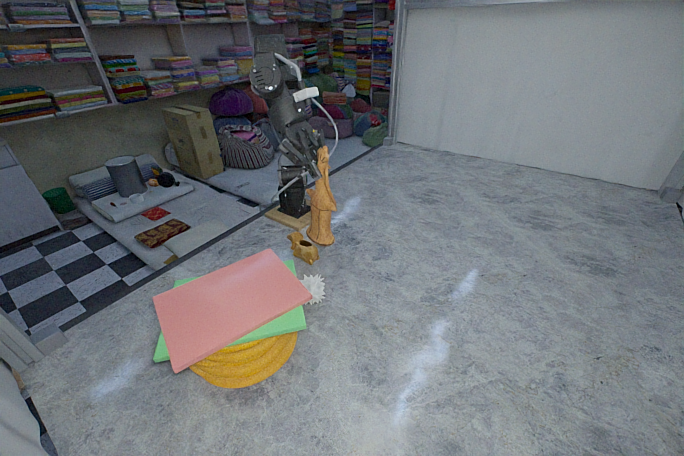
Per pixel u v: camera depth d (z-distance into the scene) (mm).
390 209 998
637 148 1029
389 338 593
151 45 3028
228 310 504
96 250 2321
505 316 628
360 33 4056
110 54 2796
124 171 2572
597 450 431
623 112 1008
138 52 2961
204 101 3643
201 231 1933
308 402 497
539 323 612
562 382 512
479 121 1280
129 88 2702
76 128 2778
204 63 3423
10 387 499
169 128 3068
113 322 645
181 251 1792
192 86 3093
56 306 1859
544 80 1091
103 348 593
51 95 2442
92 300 1891
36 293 1957
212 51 3522
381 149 1466
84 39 2435
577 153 1133
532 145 1206
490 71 1174
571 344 571
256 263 602
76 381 539
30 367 564
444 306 655
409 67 1347
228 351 484
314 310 656
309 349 578
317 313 649
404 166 1288
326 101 4100
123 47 2856
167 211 2599
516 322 615
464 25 1153
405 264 771
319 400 499
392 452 436
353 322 627
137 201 2603
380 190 1112
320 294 662
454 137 1371
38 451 407
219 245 861
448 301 666
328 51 4550
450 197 1053
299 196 926
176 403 502
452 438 449
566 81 1058
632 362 538
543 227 888
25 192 2287
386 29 3860
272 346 531
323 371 541
